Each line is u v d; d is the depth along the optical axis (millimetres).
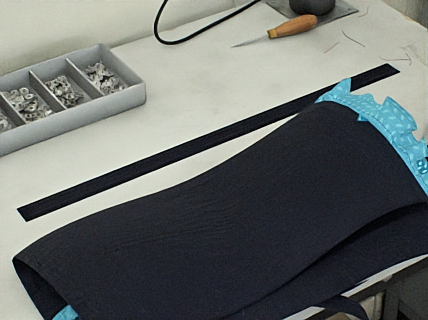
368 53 1268
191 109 1174
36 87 1194
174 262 891
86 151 1111
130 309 838
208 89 1207
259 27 1323
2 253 981
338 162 1002
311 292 902
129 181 1068
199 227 947
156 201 997
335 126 1051
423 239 963
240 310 883
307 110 1106
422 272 1985
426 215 1001
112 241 903
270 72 1235
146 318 837
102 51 1242
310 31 1313
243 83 1217
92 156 1104
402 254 939
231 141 1123
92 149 1114
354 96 1101
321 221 945
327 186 977
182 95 1198
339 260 933
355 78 1220
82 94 1183
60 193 1052
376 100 1184
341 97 1103
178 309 854
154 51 1279
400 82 1214
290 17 1337
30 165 1093
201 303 867
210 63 1254
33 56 1250
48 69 1213
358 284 950
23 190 1058
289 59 1259
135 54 1273
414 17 1622
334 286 907
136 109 1175
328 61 1254
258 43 1291
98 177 1072
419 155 1023
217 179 1032
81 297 844
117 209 980
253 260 920
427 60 1253
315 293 901
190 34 1311
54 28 1246
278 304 891
